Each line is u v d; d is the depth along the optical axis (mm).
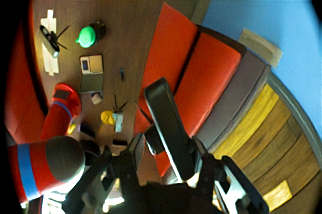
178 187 53
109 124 545
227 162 69
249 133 417
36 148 59
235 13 449
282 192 178
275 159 258
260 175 319
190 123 663
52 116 195
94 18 214
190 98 676
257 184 321
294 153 164
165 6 482
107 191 58
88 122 464
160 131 89
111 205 3029
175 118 90
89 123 472
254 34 355
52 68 198
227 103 448
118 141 642
